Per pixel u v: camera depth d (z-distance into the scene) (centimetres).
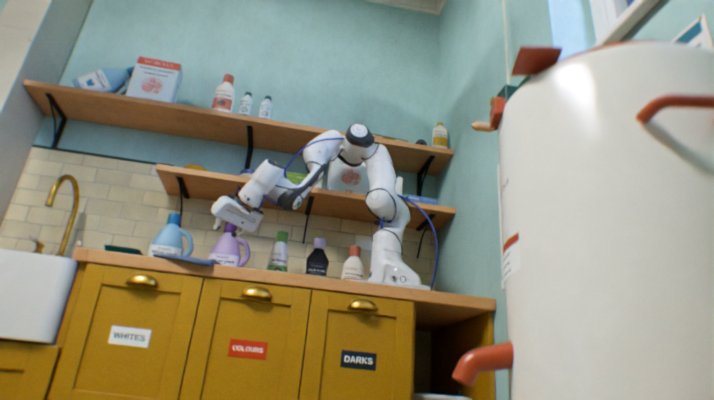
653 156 53.1
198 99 239.3
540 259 57.8
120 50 242.1
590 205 54.6
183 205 216.5
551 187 59.2
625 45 60.1
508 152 69.7
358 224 228.1
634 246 50.3
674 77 56.6
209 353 139.2
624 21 108.8
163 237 185.4
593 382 48.0
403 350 148.6
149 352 136.4
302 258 216.8
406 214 185.5
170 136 229.1
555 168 59.6
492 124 76.7
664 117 54.6
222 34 256.9
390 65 269.4
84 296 138.2
